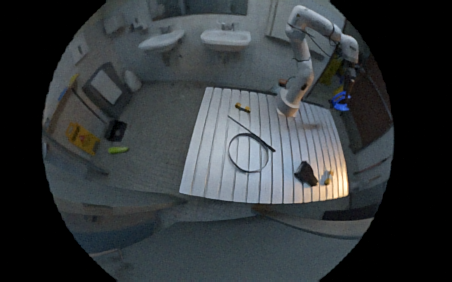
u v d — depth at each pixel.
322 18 0.160
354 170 1.089
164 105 1.593
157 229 0.897
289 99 0.534
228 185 0.447
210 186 0.446
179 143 1.326
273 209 0.998
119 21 0.730
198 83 1.797
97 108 1.248
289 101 0.542
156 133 1.386
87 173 1.086
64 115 0.653
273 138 0.540
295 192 0.423
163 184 1.115
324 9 0.392
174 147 1.304
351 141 1.268
